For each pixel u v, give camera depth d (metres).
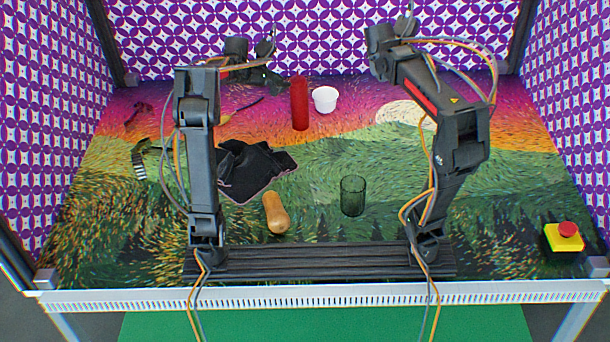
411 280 1.209
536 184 1.413
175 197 1.432
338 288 1.205
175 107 1.042
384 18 1.687
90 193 1.457
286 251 1.246
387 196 1.403
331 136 1.592
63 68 1.462
